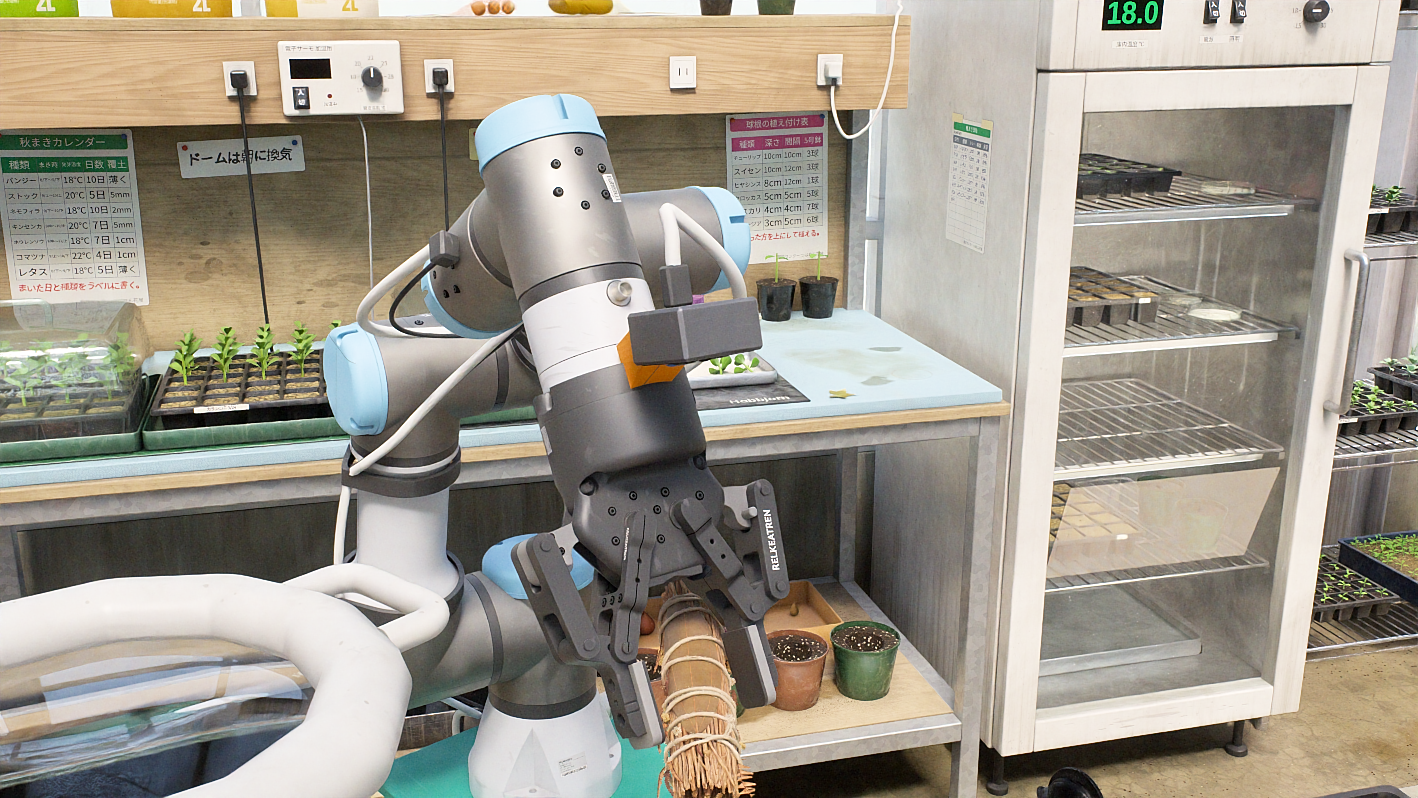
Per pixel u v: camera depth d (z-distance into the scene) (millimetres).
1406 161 2972
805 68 2292
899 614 2706
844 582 2787
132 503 1793
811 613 2630
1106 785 2464
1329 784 2470
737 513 659
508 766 1074
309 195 2323
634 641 601
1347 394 2234
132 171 2238
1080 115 2018
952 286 2354
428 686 1003
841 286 2632
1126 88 2025
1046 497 2191
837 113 2532
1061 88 1997
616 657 596
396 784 1126
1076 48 1986
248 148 2275
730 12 2327
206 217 2289
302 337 2035
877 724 2247
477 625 1019
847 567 2786
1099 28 1987
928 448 2506
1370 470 3186
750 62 2264
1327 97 2121
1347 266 2220
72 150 2206
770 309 2527
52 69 1993
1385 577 2890
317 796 392
